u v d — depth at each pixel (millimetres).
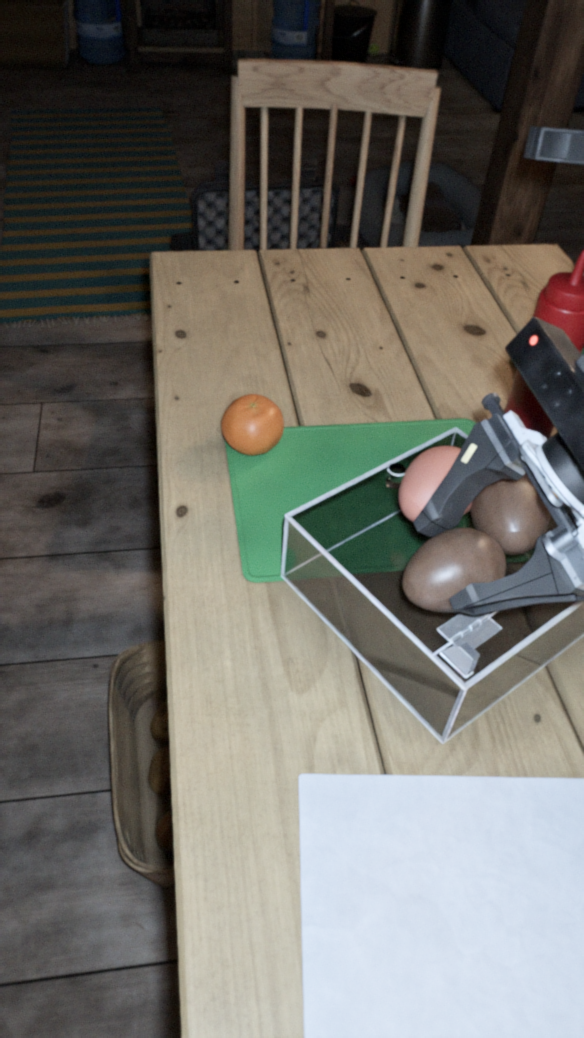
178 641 631
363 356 937
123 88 3958
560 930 489
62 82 3978
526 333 459
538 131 675
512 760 571
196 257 1092
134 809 1275
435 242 2596
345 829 528
